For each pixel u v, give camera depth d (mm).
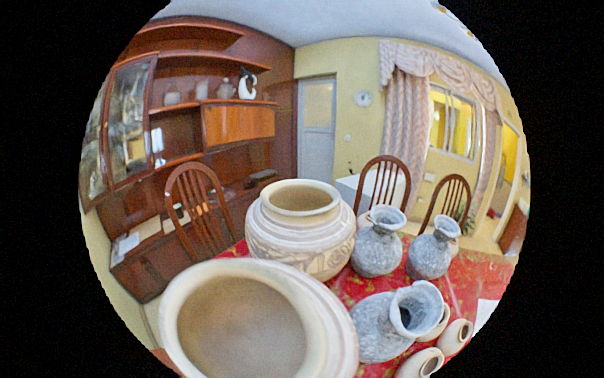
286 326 206
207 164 1262
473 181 938
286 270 171
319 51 1555
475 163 862
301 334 185
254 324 200
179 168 470
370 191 896
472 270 185
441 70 635
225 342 126
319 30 1141
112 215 311
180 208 826
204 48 690
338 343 74
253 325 197
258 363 104
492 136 467
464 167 1011
